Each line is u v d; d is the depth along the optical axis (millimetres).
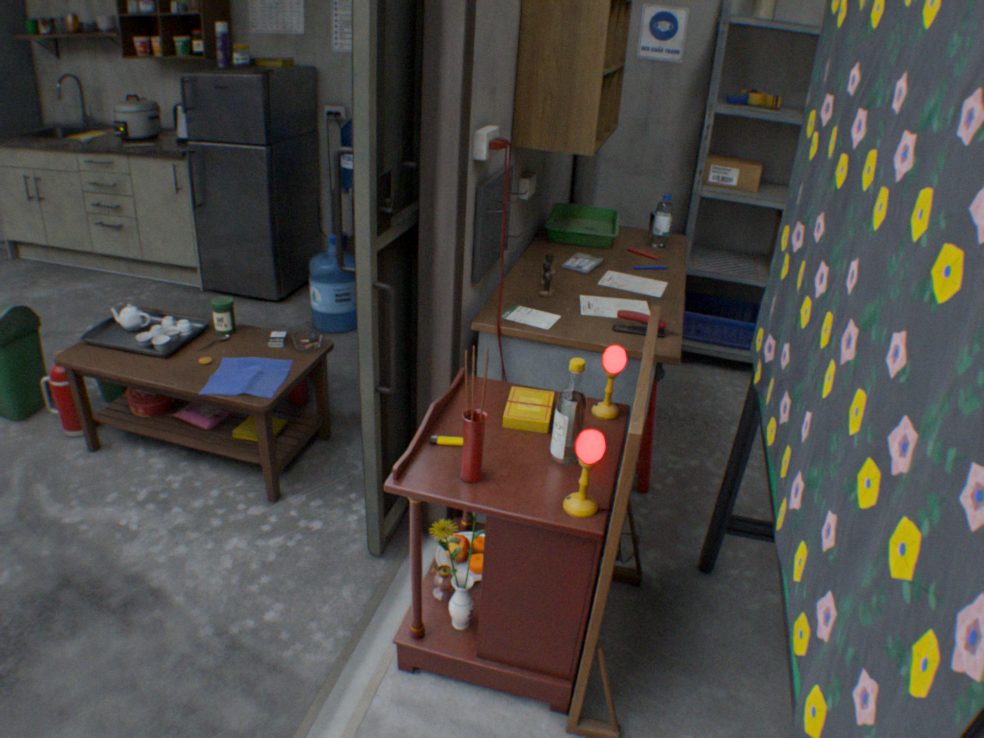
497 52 1772
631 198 3525
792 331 1312
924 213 718
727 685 1748
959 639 485
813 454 1012
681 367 3383
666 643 1873
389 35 1579
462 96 1562
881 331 815
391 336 1729
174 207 3643
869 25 1019
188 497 2289
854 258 982
